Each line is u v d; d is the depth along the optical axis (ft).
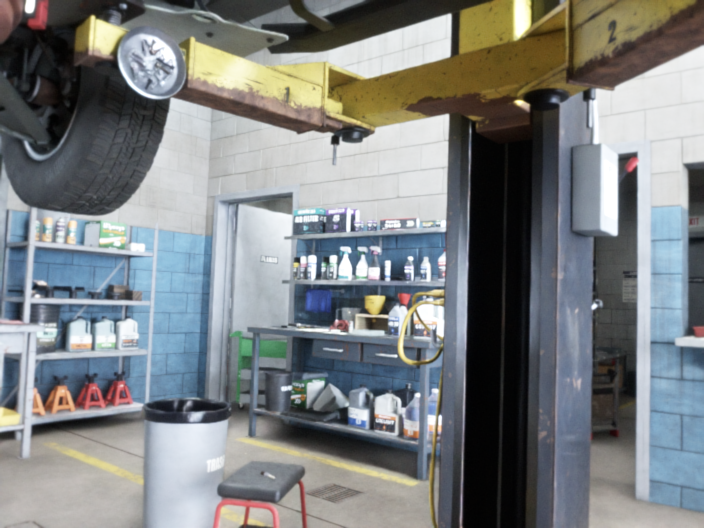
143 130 6.207
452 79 5.178
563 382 5.231
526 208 5.982
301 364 17.214
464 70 5.110
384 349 13.315
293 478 7.948
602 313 27.336
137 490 11.087
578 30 4.174
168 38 4.435
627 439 17.009
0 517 9.457
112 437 15.084
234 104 5.010
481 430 6.369
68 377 16.898
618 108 12.396
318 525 9.715
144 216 18.869
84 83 5.955
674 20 3.347
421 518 10.200
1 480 11.298
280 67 5.233
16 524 9.222
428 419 13.604
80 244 17.233
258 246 21.634
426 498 11.268
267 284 22.036
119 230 16.990
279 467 8.330
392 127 16.015
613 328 26.986
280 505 10.630
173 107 19.757
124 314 18.272
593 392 17.057
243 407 19.590
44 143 6.489
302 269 16.747
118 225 16.965
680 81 11.701
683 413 11.229
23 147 6.918
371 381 15.822
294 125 5.559
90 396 16.480
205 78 4.717
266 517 9.984
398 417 13.298
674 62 11.780
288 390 15.681
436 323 12.923
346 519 10.031
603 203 5.289
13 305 15.773
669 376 11.427
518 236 6.026
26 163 6.739
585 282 5.737
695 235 25.157
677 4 3.331
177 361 19.748
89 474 11.932
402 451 14.806
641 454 11.591
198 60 4.678
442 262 14.021
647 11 3.550
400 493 11.515
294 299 17.764
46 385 16.413
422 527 9.787
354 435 16.034
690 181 24.200
